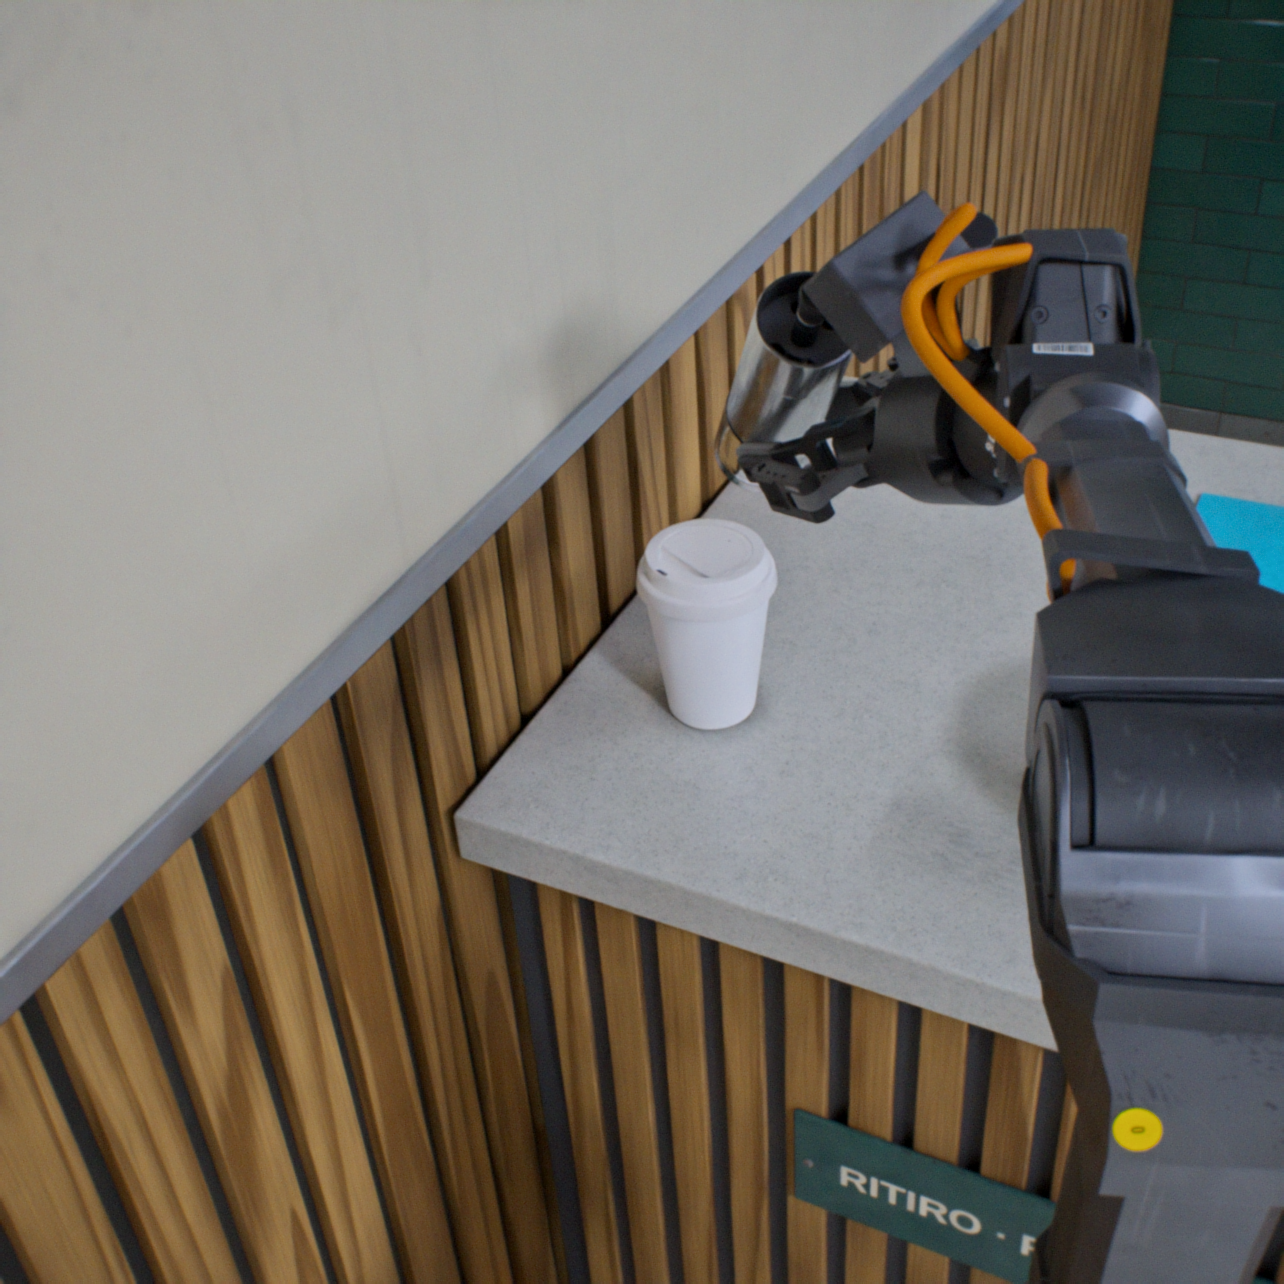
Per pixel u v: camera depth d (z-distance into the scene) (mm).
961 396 578
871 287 724
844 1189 1135
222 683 816
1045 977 406
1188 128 2803
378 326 869
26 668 693
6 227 631
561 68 981
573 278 1054
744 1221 1229
